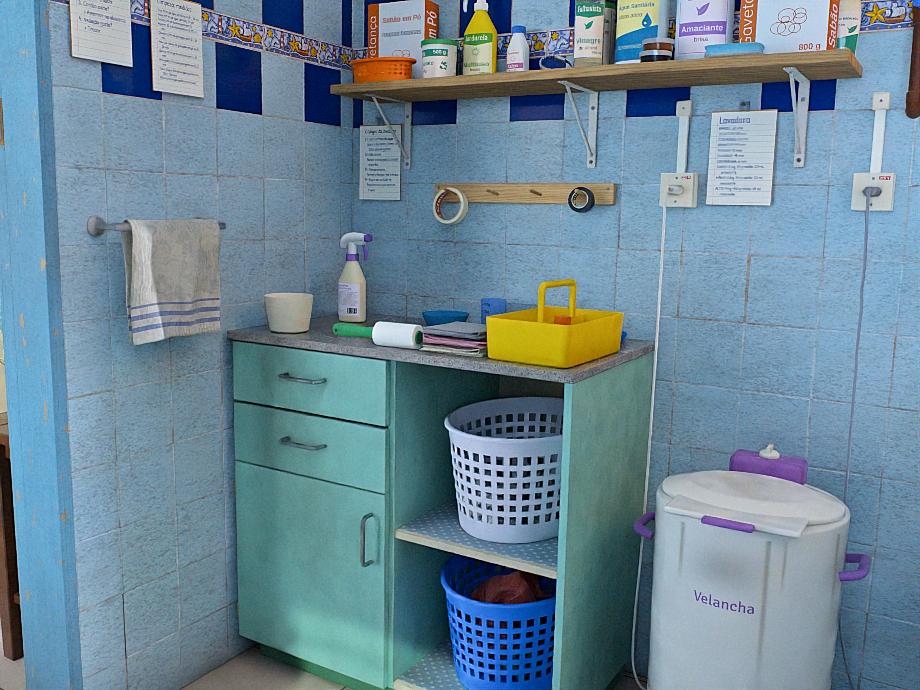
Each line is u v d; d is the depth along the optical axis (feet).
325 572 6.410
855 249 5.753
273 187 6.988
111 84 5.591
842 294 5.828
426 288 7.587
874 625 5.973
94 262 5.613
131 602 6.135
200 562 6.683
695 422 6.471
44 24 5.147
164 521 6.332
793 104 5.522
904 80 5.480
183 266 5.843
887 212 5.626
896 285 5.649
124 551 6.041
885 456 5.808
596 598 5.977
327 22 7.360
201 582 6.711
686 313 6.408
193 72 6.134
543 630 6.346
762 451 5.847
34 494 5.685
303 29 7.113
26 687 6.040
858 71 5.408
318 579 6.456
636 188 6.489
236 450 6.747
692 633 5.148
